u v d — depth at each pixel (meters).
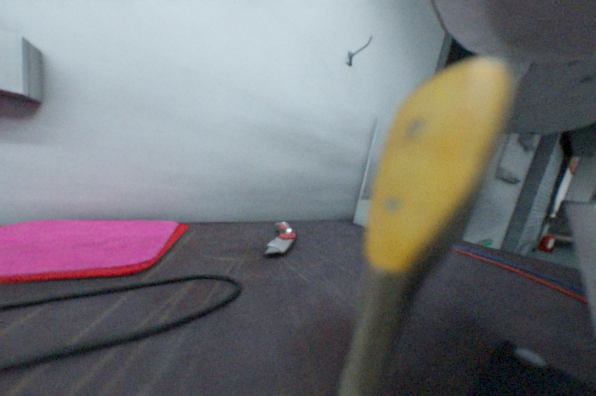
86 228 0.252
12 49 0.211
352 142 0.560
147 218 0.338
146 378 0.085
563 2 0.092
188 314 0.121
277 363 0.099
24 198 0.260
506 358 0.113
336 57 0.468
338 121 0.515
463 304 0.175
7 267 0.147
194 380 0.086
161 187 0.339
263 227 0.381
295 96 0.434
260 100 0.395
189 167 0.355
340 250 0.291
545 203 2.819
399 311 0.052
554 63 0.184
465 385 0.098
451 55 1.005
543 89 0.223
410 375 0.100
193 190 0.367
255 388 0.086
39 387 0.077
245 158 0.406
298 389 0.087
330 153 0.525
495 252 0.385
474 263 0.299
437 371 0.104
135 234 0.250
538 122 0.306
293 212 0.504
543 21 0.103
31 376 0.081
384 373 0.057
